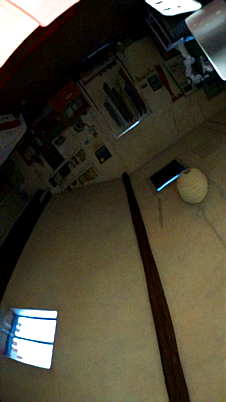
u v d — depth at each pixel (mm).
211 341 807
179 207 2093
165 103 3152
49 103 2736
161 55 2608
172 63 2692
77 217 2857
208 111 3211
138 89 2772
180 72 2789
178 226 1885
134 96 2675
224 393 421
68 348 1076
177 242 1734
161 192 2585
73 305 1464
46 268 1948
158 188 3292
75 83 2840
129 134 3466
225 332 781
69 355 1019
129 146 3596
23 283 1757
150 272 1539
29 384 725
